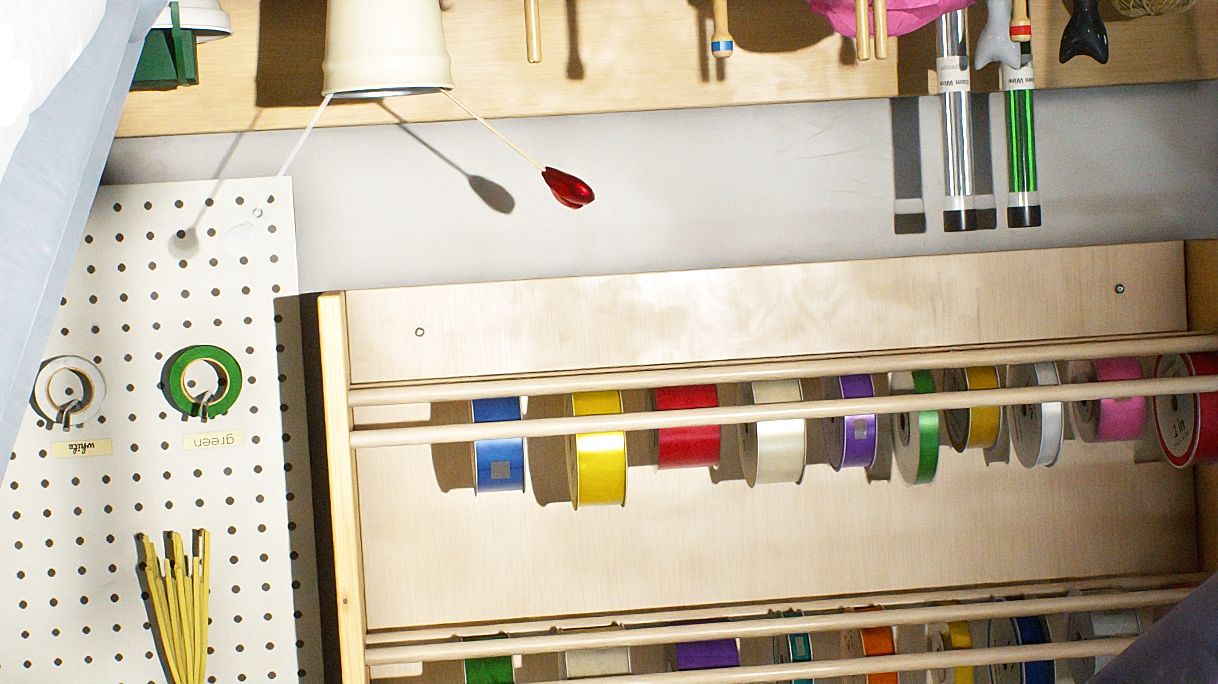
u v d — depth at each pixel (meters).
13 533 1.872
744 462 1.871
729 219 1.956
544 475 1.933
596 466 1.786
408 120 1.899
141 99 1.875
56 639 1.880
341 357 1.730
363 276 1.927
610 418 1.758
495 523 1.931
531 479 1.932
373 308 1.911
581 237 1.944
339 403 1.731
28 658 1.878
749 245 1.959
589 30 1.910
